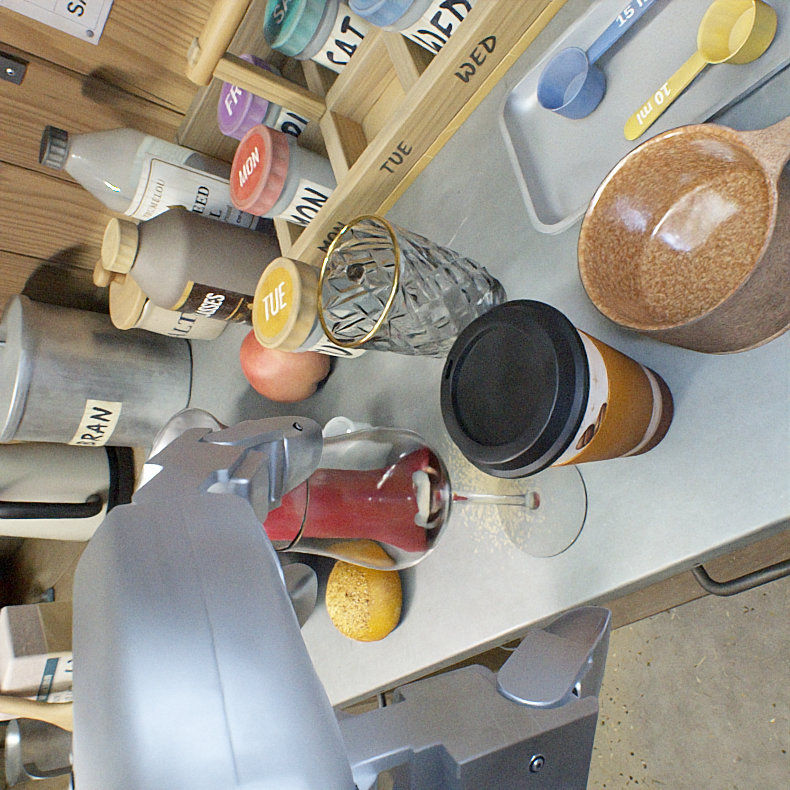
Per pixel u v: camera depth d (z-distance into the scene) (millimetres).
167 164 658
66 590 1216
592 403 295
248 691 101
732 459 335
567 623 165
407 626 505
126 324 746
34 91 656
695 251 347
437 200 532
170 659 102
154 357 843
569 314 421
